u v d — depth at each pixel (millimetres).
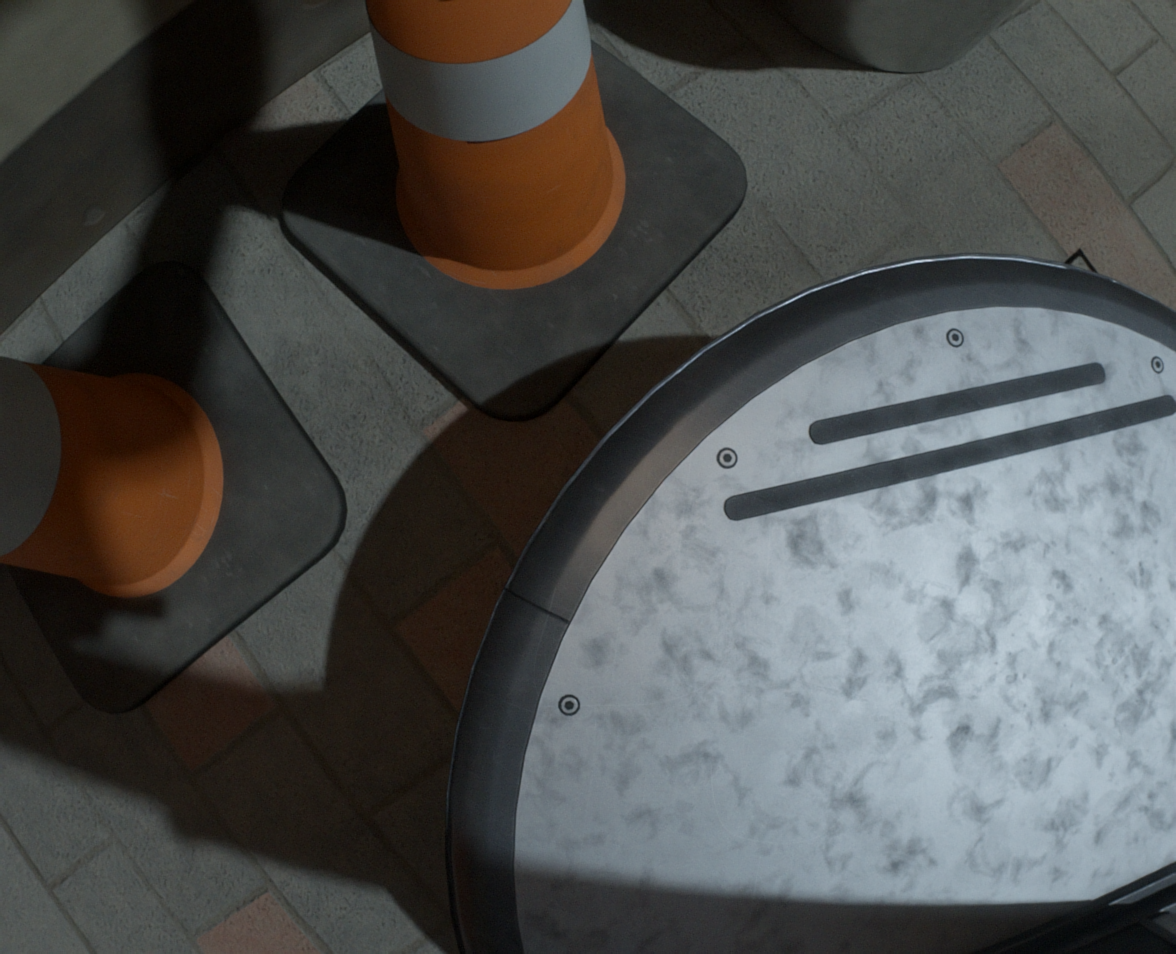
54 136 478
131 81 490
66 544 436
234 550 569
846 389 335
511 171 449
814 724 324
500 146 423
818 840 319
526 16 334
